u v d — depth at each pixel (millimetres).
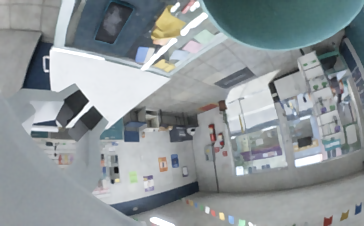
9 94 605
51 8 678
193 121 5213
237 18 203
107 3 262
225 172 4149
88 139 61
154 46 779
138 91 802
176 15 1239
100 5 260
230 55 2022
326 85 1027
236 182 3849
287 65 2325
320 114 1102
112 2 257
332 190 1541
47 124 974
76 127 65
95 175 54
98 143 65
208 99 3808
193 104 4035
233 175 3948
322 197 1560
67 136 2515
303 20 170
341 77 1630
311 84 1171
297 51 1840
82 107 71
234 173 4014
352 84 1591
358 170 1358
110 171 3009
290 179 2747
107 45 414
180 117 5125
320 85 1085
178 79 2587
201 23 1380
